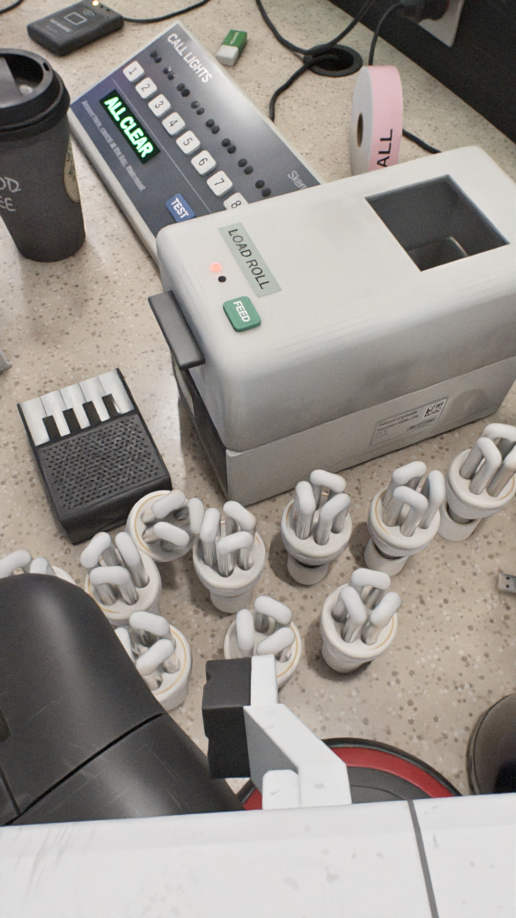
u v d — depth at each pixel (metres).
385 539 0.401
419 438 0.510
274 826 0.088
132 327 0.578
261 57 0.804
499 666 0.433
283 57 0.805
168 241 0.394
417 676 0.429
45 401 0.485
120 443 0.464
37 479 0.498
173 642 0.354
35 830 0.091
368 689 0.424
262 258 0.386
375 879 0.080
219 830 0.088
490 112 0.736
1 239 0.632
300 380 0.374
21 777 0.124
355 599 0.335
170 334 0.386
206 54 0.663
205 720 0.125
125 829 0.090
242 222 0.402
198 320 0.368
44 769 0.124
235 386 0.355
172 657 0.332
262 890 0.080
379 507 0.408
